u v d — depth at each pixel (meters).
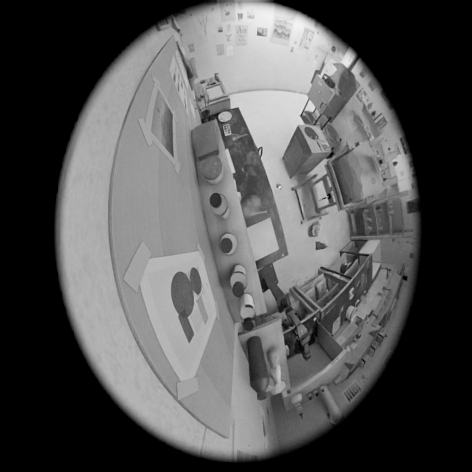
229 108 1.034
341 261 1.554
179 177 0.226
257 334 0.388
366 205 1.144
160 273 0.106
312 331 0.904
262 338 0.386
